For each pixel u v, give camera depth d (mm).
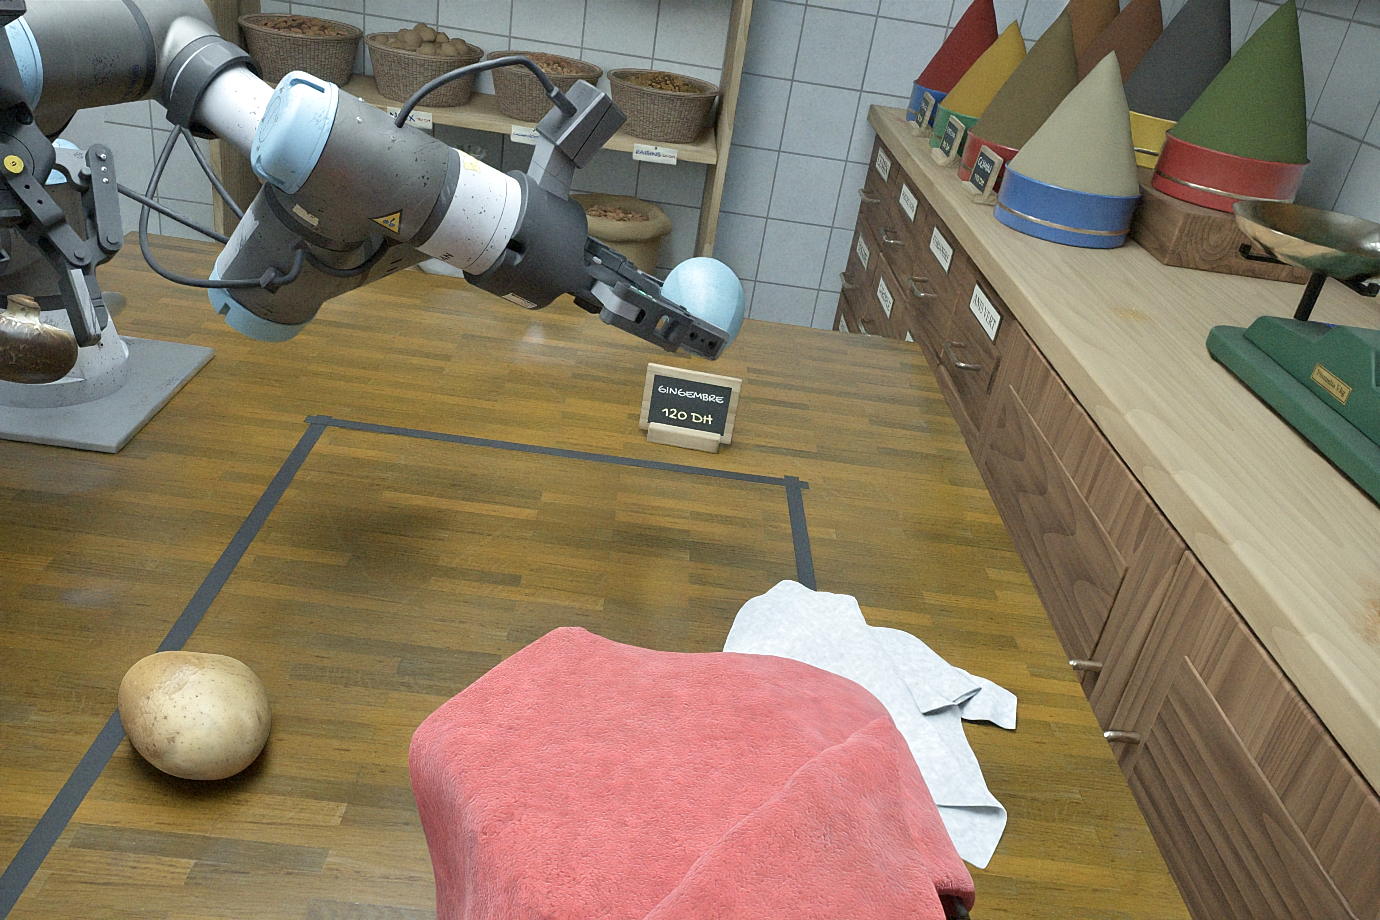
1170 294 1378
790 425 1140
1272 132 1461
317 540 838
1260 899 726
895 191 2096
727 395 1047
